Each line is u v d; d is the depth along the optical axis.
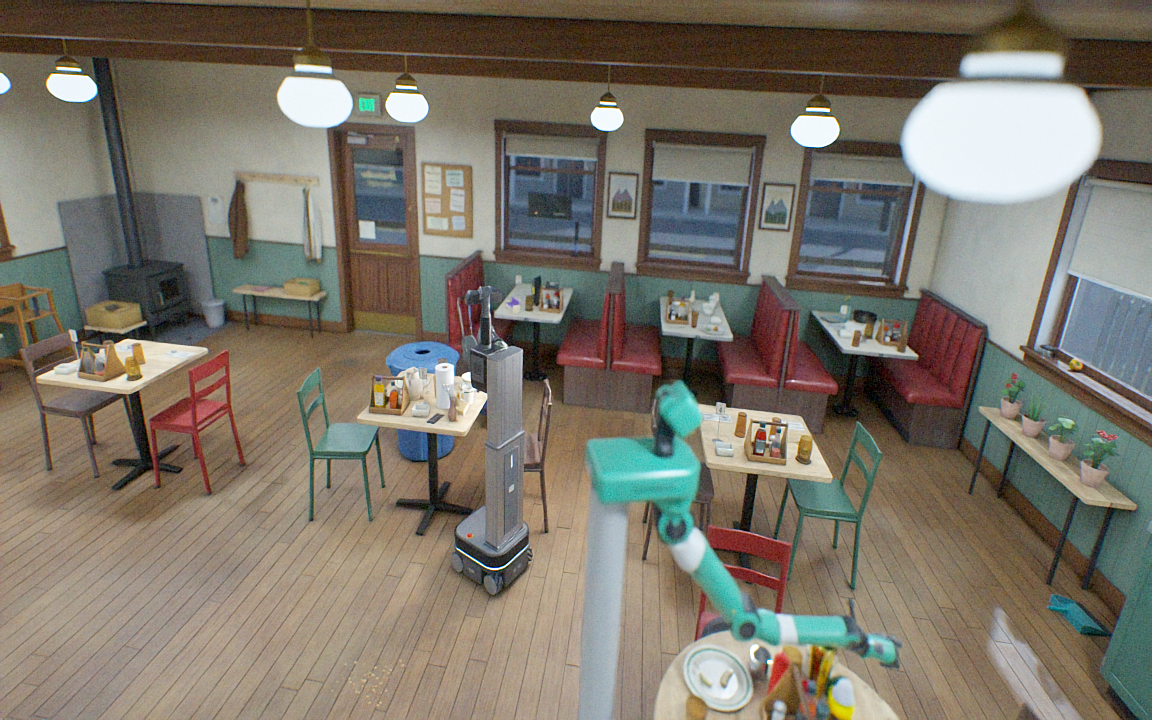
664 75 4.523
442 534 4.000
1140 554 3.517
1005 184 0.862
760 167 6.153
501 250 6.814
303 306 7.380
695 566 1.730
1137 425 3.589
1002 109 0.829
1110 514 3.675
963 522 4.443
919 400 5.389
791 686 1.938
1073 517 4.055
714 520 4.303
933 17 2.321
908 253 6.181
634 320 6.819
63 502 4.094
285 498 4.271
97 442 4.812
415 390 3.924
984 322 5.240
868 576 3.845
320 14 3.026
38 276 6.153
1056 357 4.441
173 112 6.915
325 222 7.027
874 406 6.252
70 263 6.491
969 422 5.359
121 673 2.918
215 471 4.529
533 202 6.705
